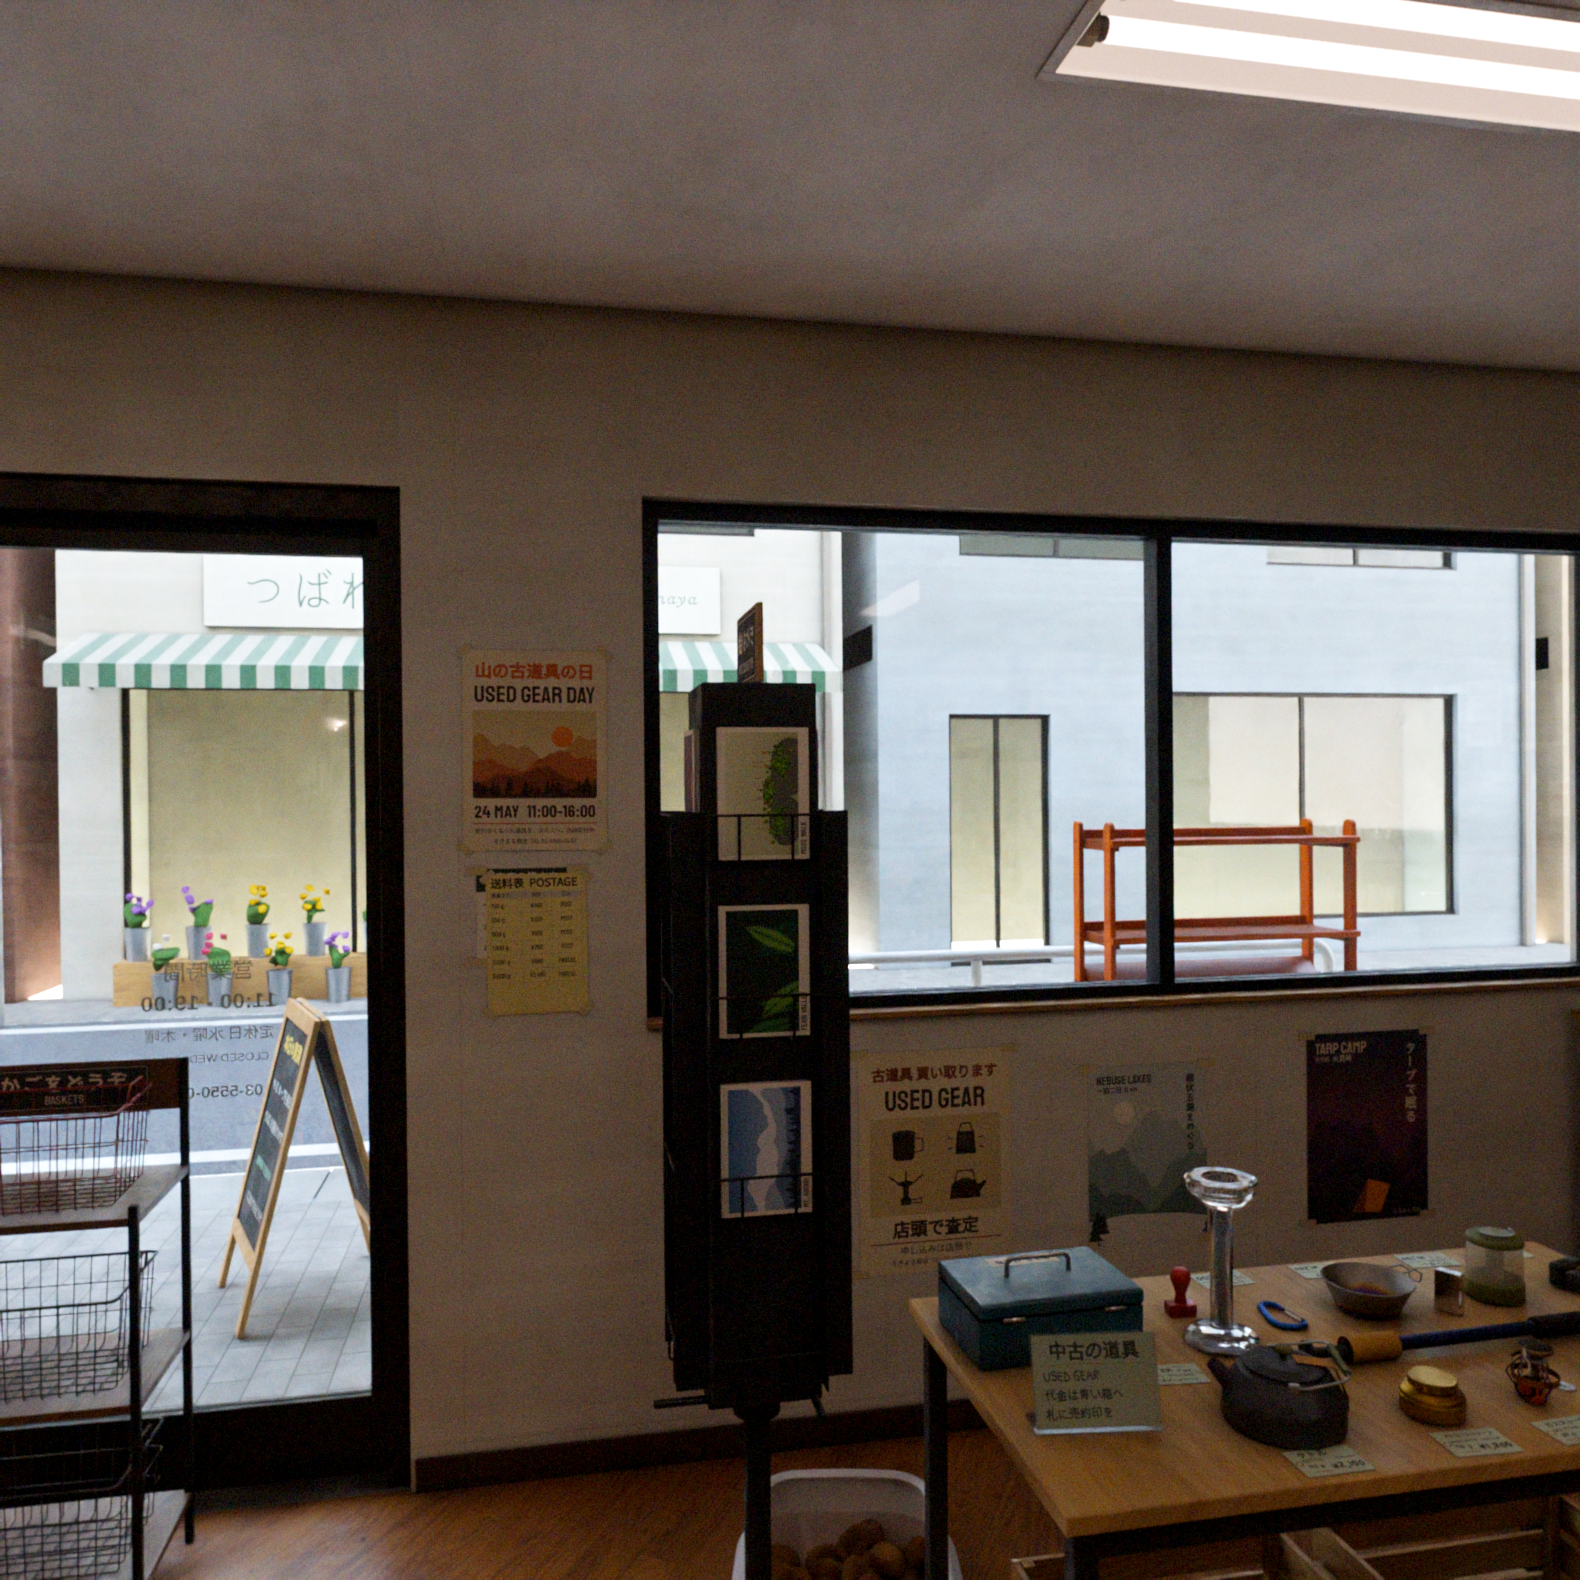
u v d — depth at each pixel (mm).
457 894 2571
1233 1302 1751
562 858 2613
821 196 2148
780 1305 1392
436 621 2561
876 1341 2751
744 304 2619
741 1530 2416
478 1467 2577
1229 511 2911
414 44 1703
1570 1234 3101
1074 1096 2841
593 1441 2623
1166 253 2388
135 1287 2089
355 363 2528
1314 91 1853
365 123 1902
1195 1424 1416
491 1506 2505
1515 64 1895
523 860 2597
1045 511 2831
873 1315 2750
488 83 1798
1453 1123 3035
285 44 1700
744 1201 1372
